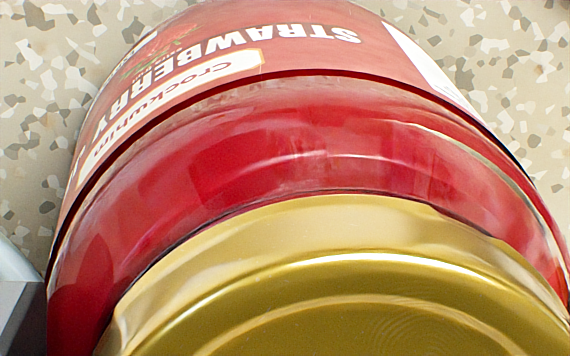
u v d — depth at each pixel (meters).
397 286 0.113
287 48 0.158
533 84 0.219
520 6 0.213
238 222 0.122
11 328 0.128
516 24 0.215
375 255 0.112
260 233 0.118
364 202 0.123
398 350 0.117
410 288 0.113
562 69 0.218
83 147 0.175
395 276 0.113
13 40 0.207
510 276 0.117
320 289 0.112
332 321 0.115
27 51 0.208
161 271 0.123
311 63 0.151
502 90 0.219
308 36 0.165
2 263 0.197
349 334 0.116
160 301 0.117
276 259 0.112
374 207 0.122
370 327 0.116
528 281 0.121
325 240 0.114
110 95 0.182
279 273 0.111
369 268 0.112
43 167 0.216
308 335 0.115
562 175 0.226
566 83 0.219
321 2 0.190
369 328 0.116
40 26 0.207
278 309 0.113
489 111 0.220
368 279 0.112
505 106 0.220
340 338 0.116
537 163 0.225
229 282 0.112
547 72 0.218
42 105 0.212
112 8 0.207
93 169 0.153
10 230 0.220
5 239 0.198
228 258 0.116
